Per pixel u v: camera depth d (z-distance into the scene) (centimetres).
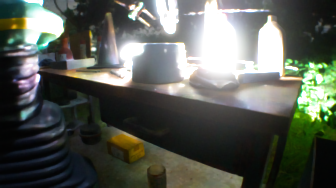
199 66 98.6
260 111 28.8
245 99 35.8
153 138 51.8
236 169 37.1
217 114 34.0
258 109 29.6
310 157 60.3
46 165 46.1
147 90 44.9
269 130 28.0
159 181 86.3
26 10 27.5
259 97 37.1
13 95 36.8
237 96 38.1
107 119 65.9
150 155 122.9
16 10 25.4
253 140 33.1
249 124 30.2
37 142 42.7
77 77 69.6
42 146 44.3
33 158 43.1
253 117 29.6
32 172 42.6
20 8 26.0
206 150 41.2
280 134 26.8
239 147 35.9
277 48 63.3
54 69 111.6
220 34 75.4
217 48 77.3
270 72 58.1
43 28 35.9
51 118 48.2
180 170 106.1
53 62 115.6
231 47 74.8
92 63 115.8
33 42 33.3
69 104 173.3
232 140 36.6
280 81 56.3
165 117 47.4
